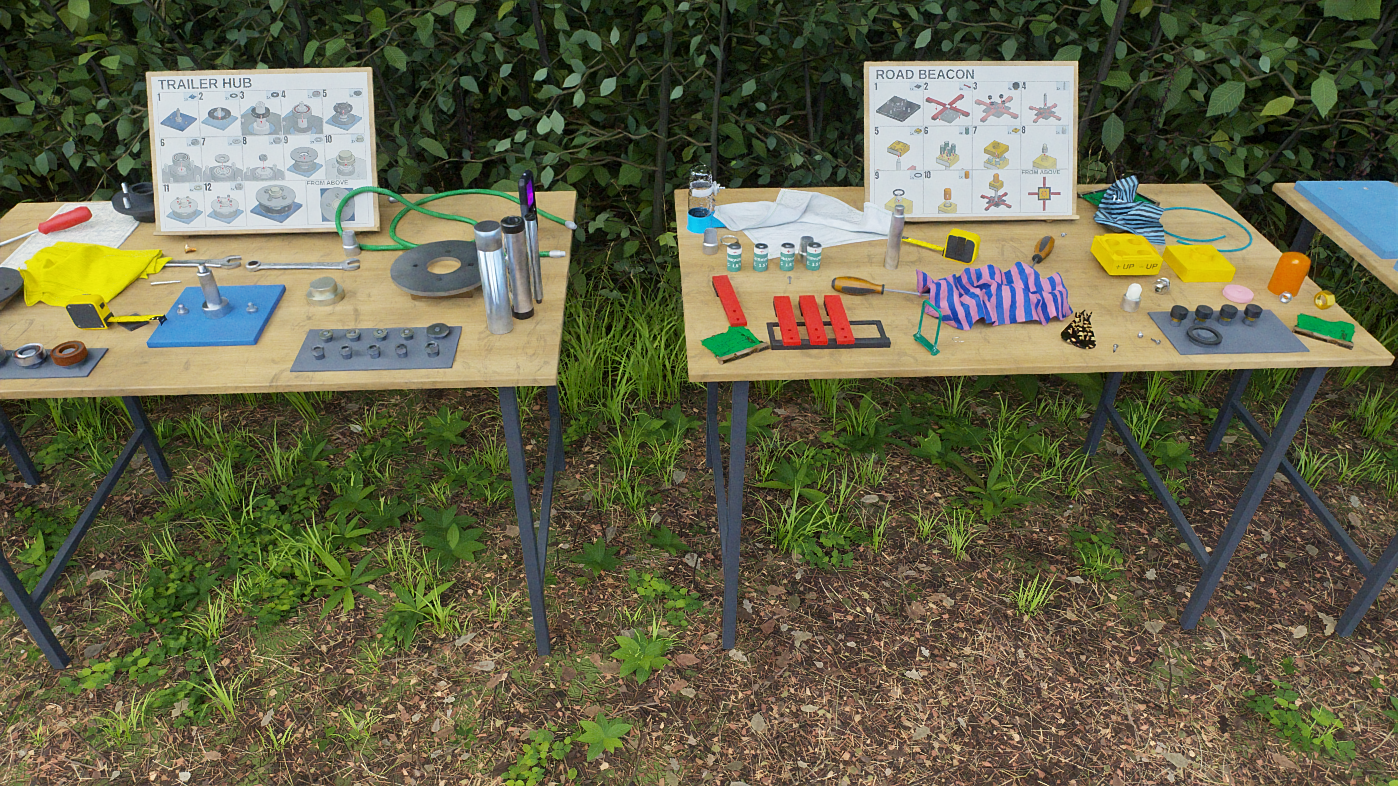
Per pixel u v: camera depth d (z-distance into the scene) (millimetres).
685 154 2781
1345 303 2845
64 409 2484
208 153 1834
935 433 2535
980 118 1897
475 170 2385
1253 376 2675
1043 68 1893
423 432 2553
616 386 2568
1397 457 2511
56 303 1670
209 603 2034
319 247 1838
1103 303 1696
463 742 1828
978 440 2546
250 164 1840
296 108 1834
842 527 2268
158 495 2283
